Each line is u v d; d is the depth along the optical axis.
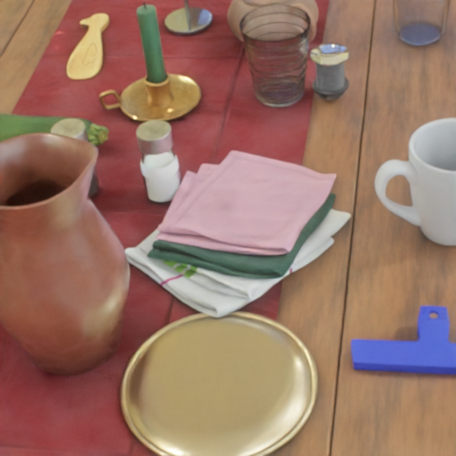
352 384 0.856
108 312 0.836
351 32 1.281
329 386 0.856
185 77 1.215
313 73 1.211
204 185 1.053
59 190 0.853
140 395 0.850
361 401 0.841
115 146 1.138
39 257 0.788
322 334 0.901
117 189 1.079
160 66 1.153
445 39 1.247
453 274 0.942
